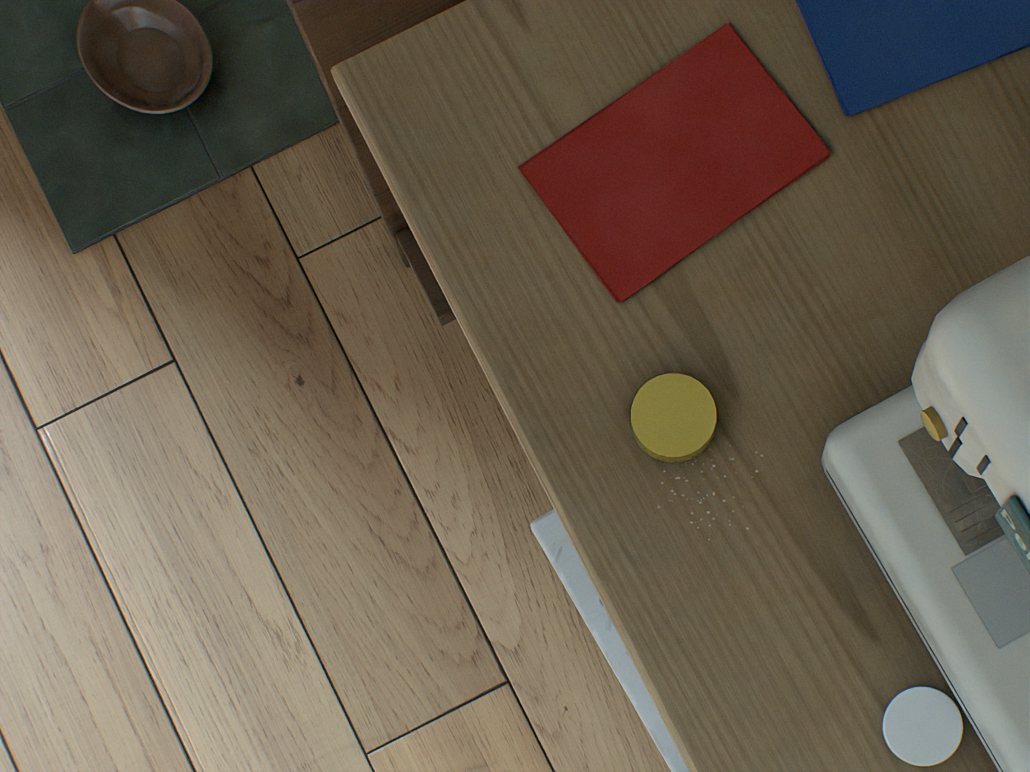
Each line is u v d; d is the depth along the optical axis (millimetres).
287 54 2213
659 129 1408
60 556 2135
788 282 1389
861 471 1294
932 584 1279
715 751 1337
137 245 2190
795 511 1361
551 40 1427
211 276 2180
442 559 2115
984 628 1272
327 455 2140
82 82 2219
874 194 1397
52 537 2139
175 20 2208
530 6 1432
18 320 2182
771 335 1383
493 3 1434
